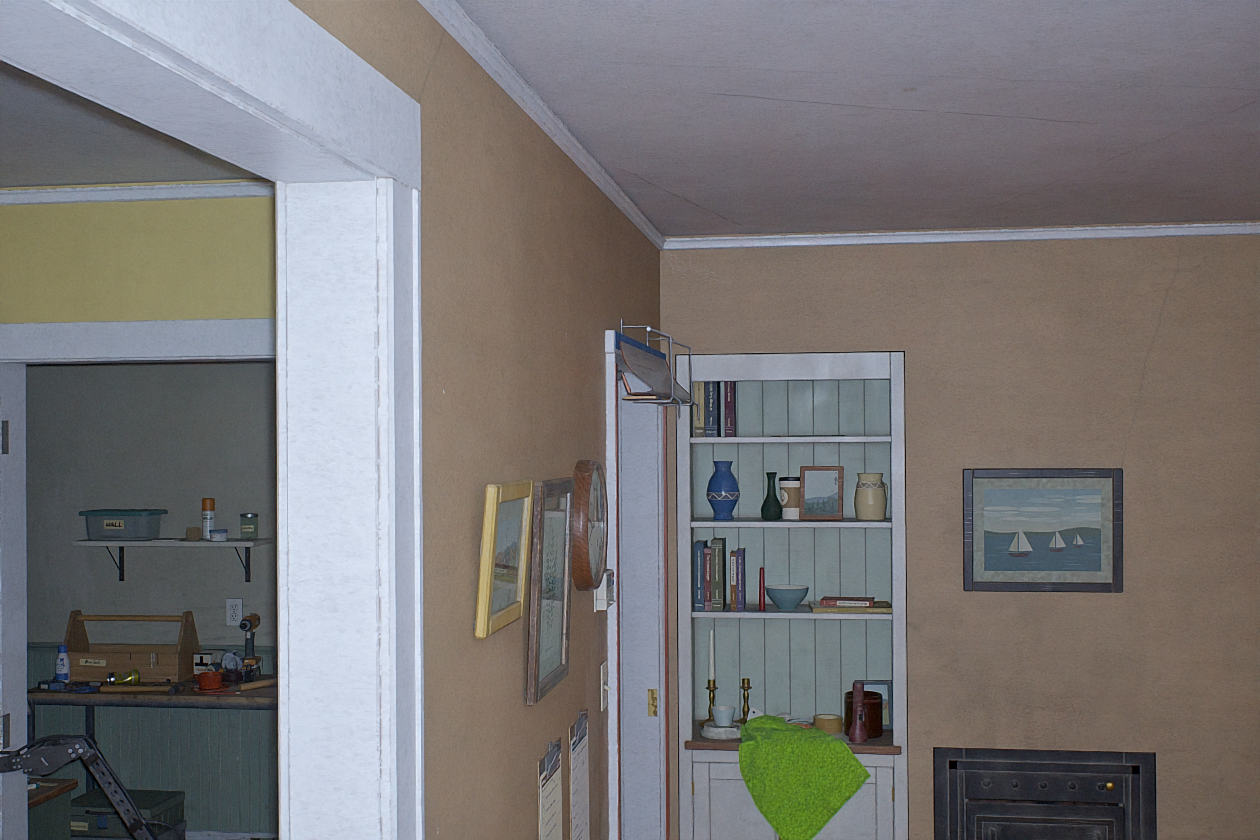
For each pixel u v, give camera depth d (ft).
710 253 15.844
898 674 15.522
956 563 15.431
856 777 15.499
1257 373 14.986
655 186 12.726
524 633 8.909
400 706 6.160
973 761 15.381
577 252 10.844
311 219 6.119
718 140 10.750
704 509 17.048
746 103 9.553
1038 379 15.315
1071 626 15.251
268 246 12.193
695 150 11.123
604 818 11.880
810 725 16.177
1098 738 15.203
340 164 5.704
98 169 11.737
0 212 12.561
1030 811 15.255
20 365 12.867
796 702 16.874
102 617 19.407
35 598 20.156
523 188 8.981
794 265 15.706
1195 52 8.344
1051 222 15.083
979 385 15.406
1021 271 15.347
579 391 10.882
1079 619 15.239
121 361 12.557
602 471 11.032
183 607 19.828
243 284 12.225
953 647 15.431
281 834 6.144
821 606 16.193
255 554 19.677
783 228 15.387
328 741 6.095
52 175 11.990
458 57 7.451
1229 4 7.408
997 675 15.361
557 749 9.846
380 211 6.094
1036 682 15.301
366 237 6.082
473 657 7.660
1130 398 15.174
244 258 12.225
